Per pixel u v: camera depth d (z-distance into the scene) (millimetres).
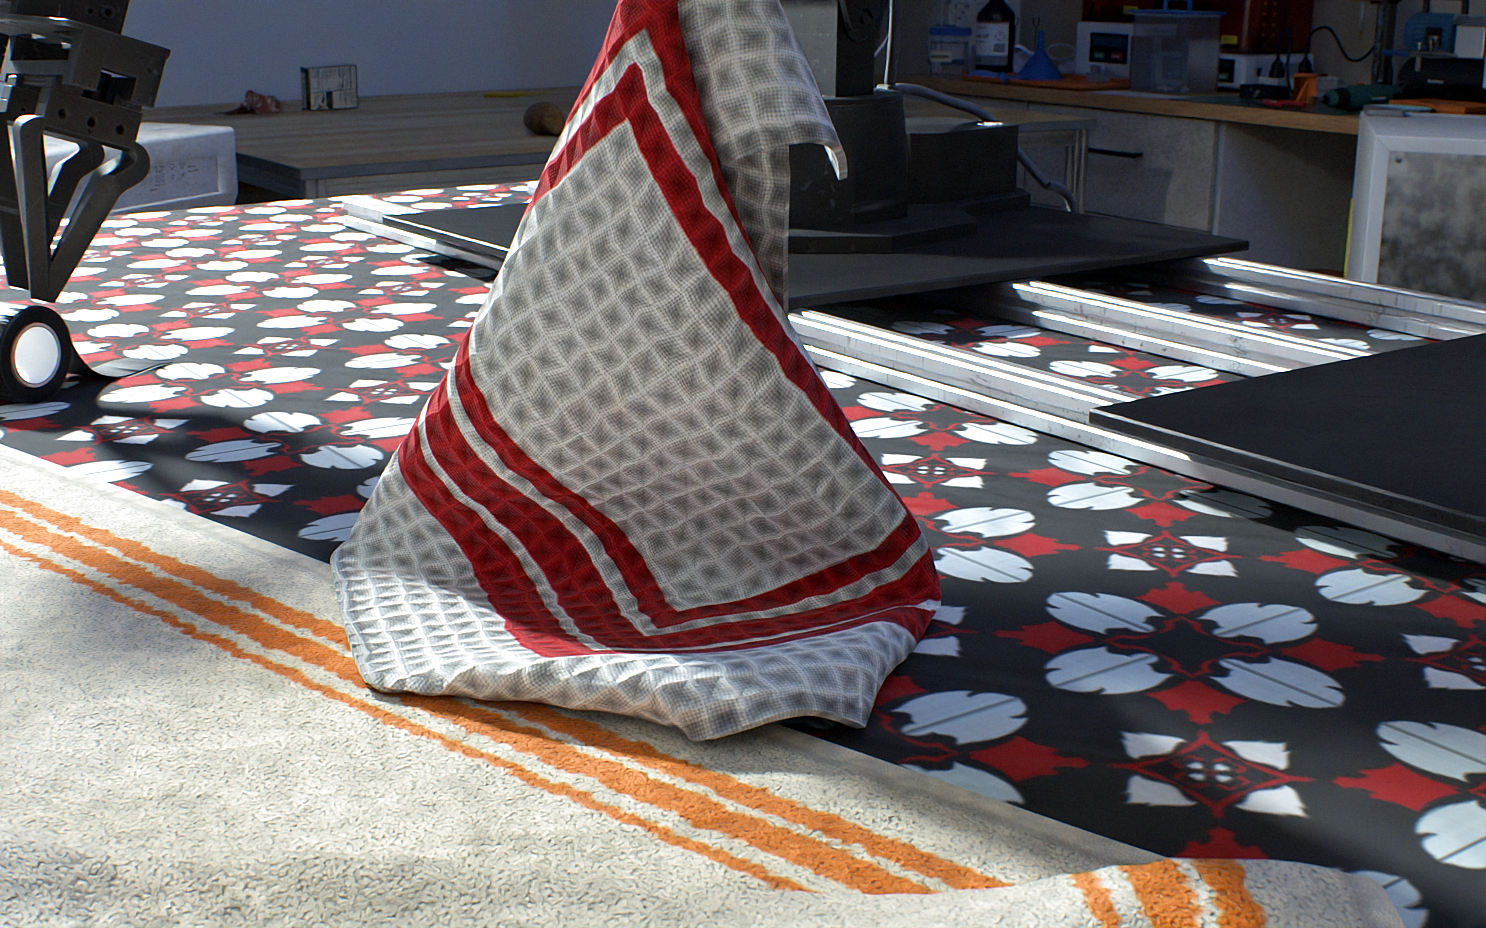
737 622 492
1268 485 617
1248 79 3815
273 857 344
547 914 333
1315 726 437
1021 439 700
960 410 744
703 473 487
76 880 336
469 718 435
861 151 1012
